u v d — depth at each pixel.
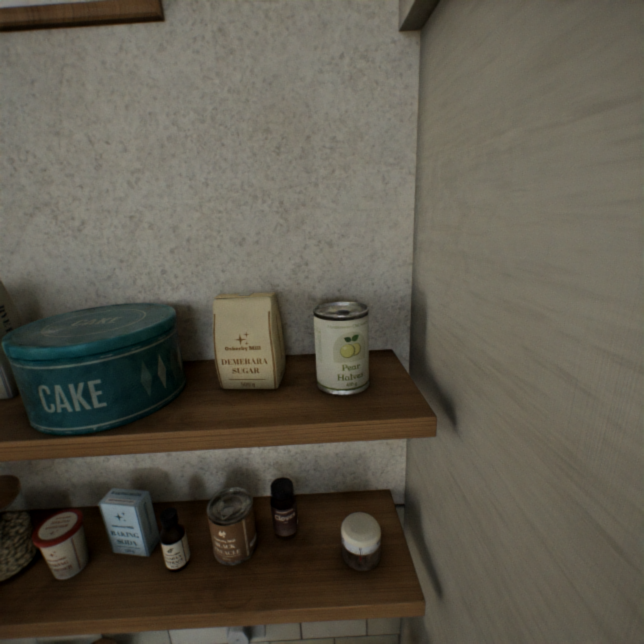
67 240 0.560
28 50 0.483
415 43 0.489
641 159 0.182
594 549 0.229
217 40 0.484
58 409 0.409
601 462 0.219
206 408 0.462
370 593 0.522
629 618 0.205
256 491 0.712
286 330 0.611
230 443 0.421
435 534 0.542
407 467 0.685
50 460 0.682
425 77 0.475
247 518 0.569
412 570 0.552
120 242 0.562
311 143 0.524
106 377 0.412
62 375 0.397
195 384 0.531
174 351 0.490
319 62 0.493
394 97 0.508
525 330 0.288
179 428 0.421
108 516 0.583
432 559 0.563
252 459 0.689
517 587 0.322
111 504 0.575
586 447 0.230
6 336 0.435
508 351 0.314
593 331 0.219
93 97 0.501
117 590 0.547
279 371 0.499
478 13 0.332
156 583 0.554
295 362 0.589
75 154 0.523
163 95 0.502
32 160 0.524
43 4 0.460
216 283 0.584
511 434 0.317
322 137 0.522
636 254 0.188
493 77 0.313
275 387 0.498
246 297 0.478
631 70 0.185
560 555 0.261
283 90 0.503
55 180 0.533
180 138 0.519
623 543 0.206
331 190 0.544
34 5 0.456
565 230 0.238
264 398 0.479
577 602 0.247
